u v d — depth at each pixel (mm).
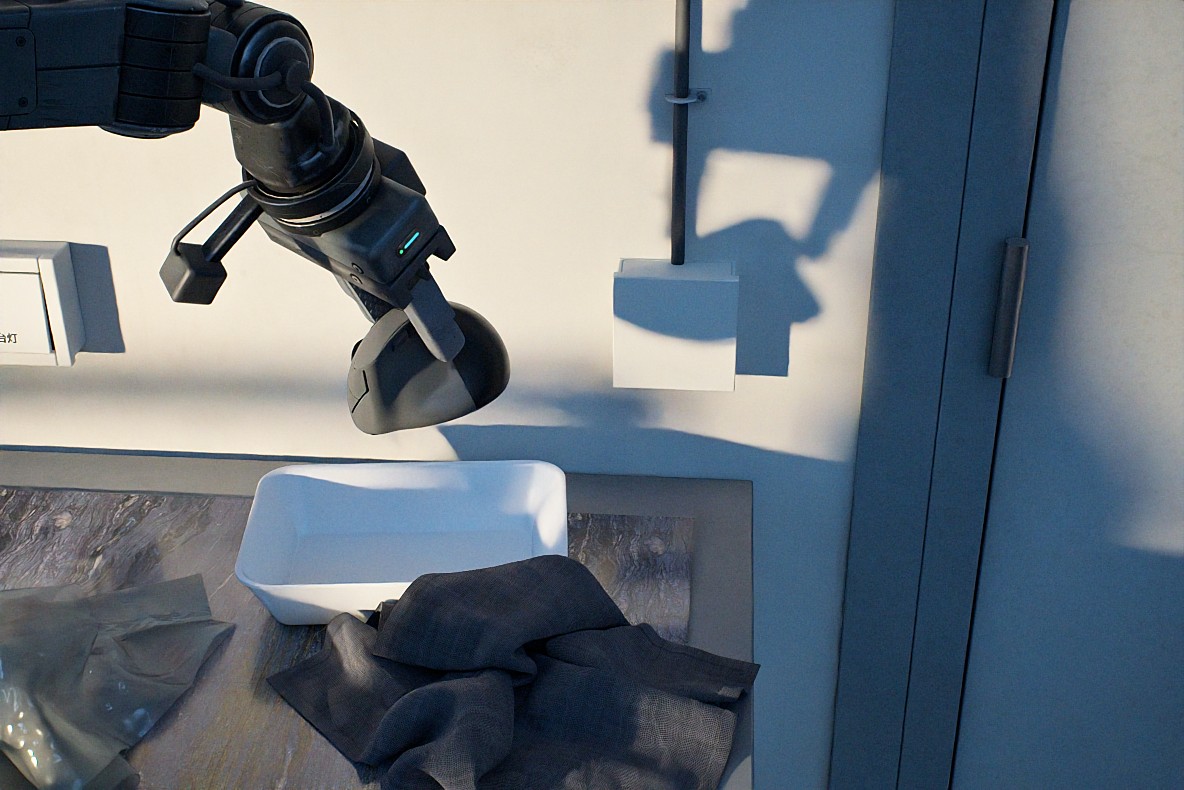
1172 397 1151
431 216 847
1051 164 1075
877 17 1037
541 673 975
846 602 1247
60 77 689
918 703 1288
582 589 1006
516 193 1118
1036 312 1128
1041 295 1121
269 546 1067
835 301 1137
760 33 1049
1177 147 1062
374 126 1103
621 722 946
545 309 1160
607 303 1153
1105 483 1189
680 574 1089
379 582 1003
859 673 1279
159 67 712
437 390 955
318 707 971
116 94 709
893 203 1085
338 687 987
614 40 1059
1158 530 1205
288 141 796
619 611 1022
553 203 1119
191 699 980
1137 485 1188
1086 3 1022
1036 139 1073
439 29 1066
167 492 1188
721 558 1109
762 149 1087
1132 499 1194
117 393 1226
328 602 1014
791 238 1117
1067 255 1105
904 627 1253
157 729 957
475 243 1139
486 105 1089
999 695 1292
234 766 928
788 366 1165
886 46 1046
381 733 926
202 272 824
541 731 946
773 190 1101
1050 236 1099
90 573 1096
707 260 1129
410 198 838
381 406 941
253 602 1065
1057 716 1297
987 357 1135
